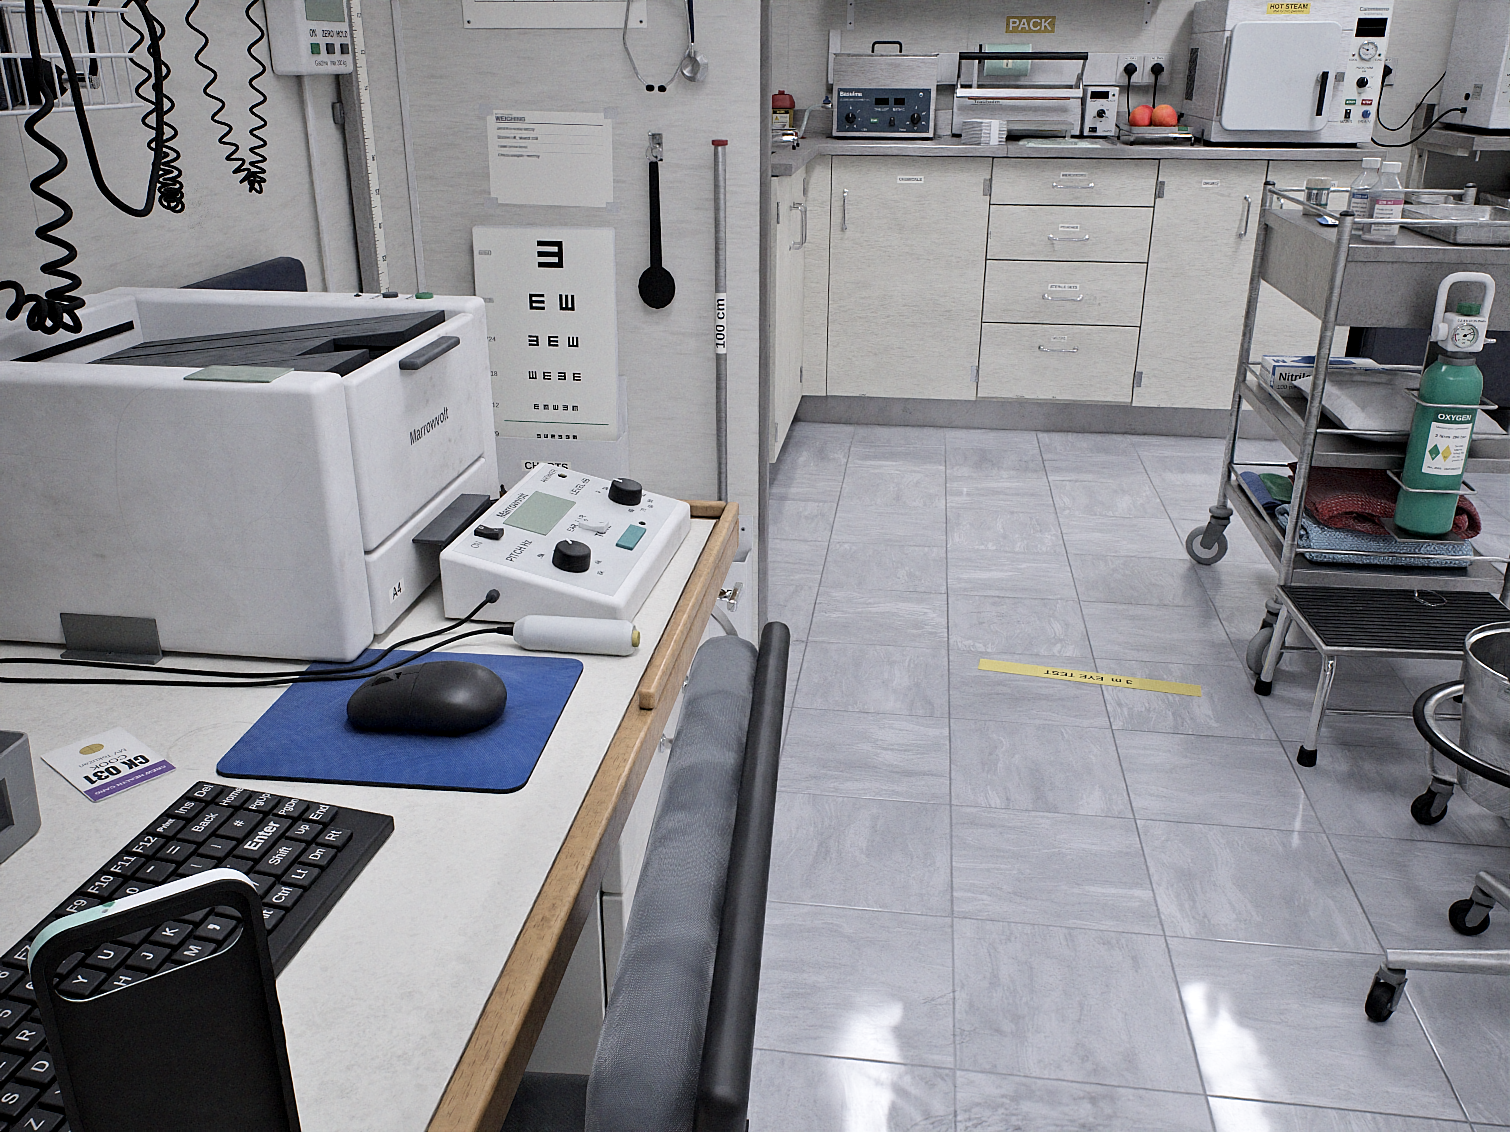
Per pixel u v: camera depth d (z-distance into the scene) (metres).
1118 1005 1.688
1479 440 2.504
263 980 0.486
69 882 0.724
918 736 2.353
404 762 0.839
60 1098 0.550
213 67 1.545
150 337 1.236
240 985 0.491
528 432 2.220
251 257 1.654
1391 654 2.171
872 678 2.572
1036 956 1.779
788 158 3.402
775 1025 1.653
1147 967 1.758
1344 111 3.737
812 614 2.865
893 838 2.047
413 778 0.820
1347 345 4.066
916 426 4.312
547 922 0.691
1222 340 4.010
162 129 1.157
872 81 4.048
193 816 0.747
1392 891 1.918
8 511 0.962
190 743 0.870
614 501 1.203
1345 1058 1.599
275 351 1.074
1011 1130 1.492
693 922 0.515
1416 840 2.042
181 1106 0.492
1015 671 2.599
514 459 2.216
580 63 2.028
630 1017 0.463
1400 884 1.934
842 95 4.076
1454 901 1.895
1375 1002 1.640
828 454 4.010
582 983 1.015
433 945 0.673
